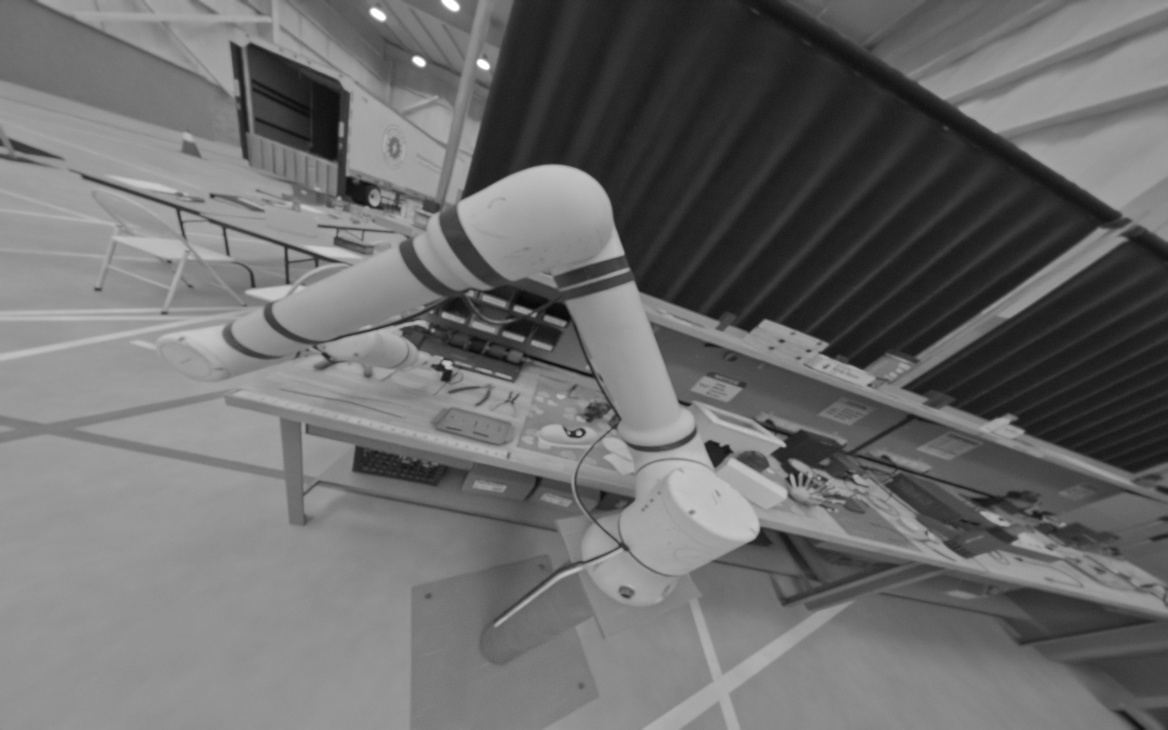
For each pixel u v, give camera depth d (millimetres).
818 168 1037
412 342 756
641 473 596
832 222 1159
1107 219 1120
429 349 1135
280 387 728
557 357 1357
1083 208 1107
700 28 860
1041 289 3131
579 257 352
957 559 1112
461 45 16081
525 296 1170
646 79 941
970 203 1118
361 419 725
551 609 698
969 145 1010
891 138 995
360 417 729
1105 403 1635
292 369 799
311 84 9189
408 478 1253
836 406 1497
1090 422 1731
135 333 1713
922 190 1101
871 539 1027
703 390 1452
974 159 1033
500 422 893
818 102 954
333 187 8994
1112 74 3418
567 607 661
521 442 852
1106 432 1765
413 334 757
